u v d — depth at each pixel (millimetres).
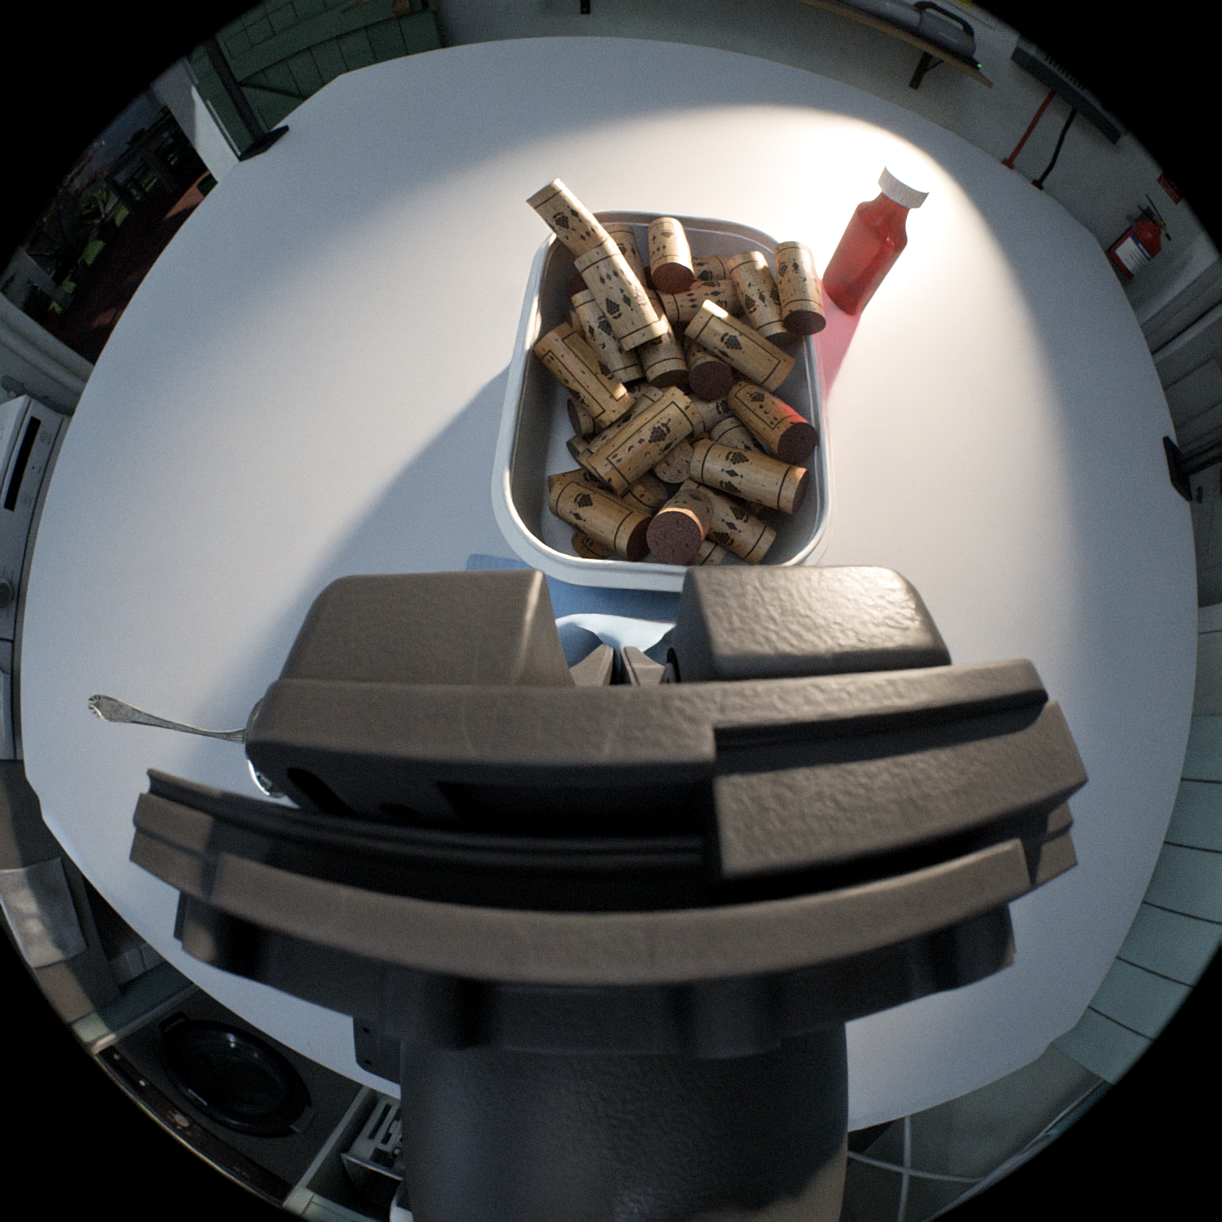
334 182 298
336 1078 714
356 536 253
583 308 199
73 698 235
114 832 222
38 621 243
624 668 116
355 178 297
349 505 256
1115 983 245
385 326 271
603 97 313
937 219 297
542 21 544
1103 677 245
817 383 193
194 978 210
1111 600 253
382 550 252
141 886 217
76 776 226
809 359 202
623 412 202
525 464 212
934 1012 214
